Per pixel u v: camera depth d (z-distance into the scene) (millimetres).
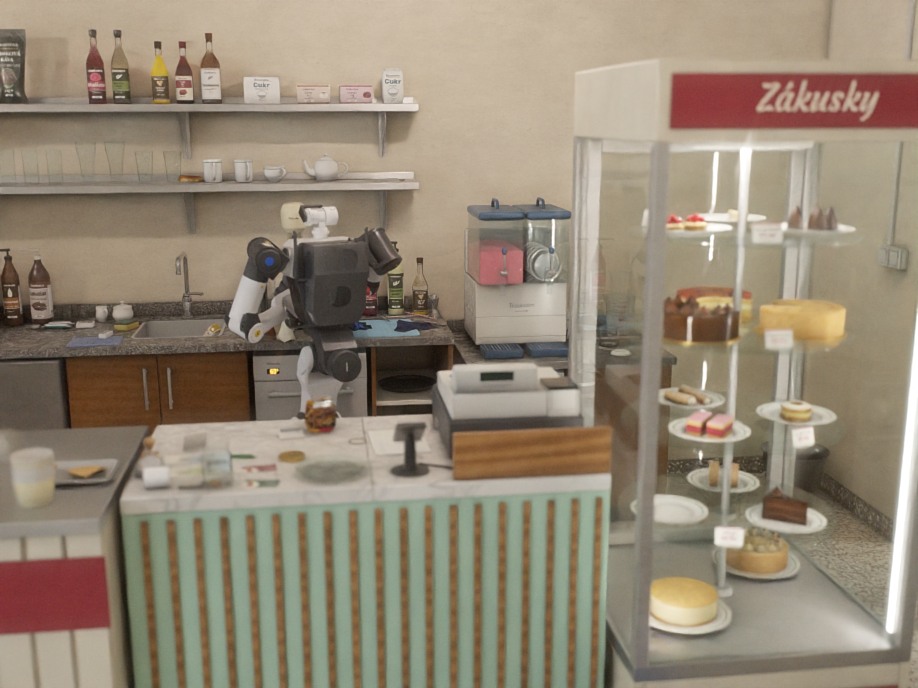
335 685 2608
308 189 4384
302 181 4496
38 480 2360
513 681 2680
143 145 4494
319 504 2502
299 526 2501
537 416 2721
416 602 2594
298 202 4292
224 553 2491
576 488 2574
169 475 2581
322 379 3846
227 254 4645
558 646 2675
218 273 4659
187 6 4392
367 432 2930
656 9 4657
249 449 2783
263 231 4644
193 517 2467
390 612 2591
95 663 2410
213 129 4518
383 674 2619
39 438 2883
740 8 4706
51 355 4002
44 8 4320
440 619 2613
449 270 4797
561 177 4769
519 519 2581
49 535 2300
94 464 2648
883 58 4339
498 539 2582
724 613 2786
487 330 4440
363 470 2616
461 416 2692
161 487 2501
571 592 2638
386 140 4627
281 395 4153
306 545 2521
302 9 4456
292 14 4455
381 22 4512
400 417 3074
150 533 2462
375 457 2715
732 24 4717
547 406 2721
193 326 4538
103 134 4462
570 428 2559
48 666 2396
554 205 4560
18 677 2392
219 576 2509
